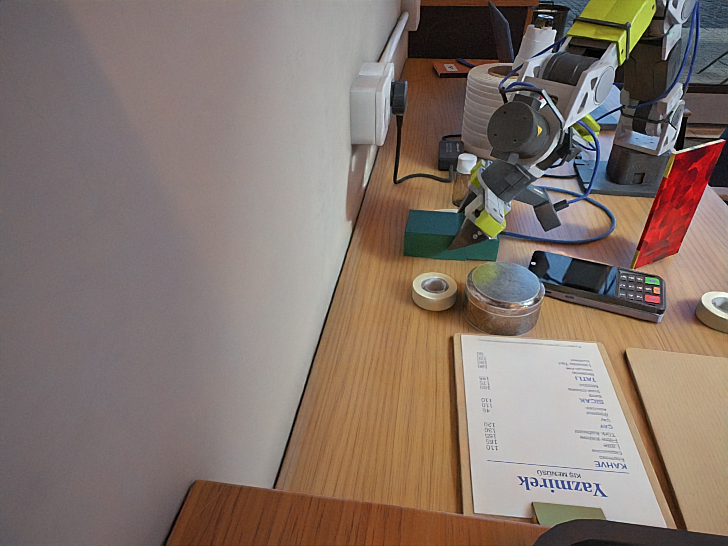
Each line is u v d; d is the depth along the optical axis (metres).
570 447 0.448
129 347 0.203
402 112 0.772
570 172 0.932
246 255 0.328
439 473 0.438
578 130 0.612
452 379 0.525
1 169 0.137
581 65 0.571
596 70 0.550
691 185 0.632
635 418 0.481
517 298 0.559
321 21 0.483
